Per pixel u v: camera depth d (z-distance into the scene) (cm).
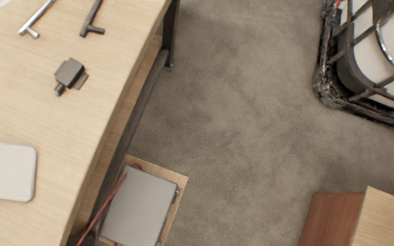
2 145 38.7
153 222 57.6
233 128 137.5
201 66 141.6
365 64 111.5
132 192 58.3
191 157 132.3
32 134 41.1
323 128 143.9
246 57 145.9
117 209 57.2
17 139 40.6
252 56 146.4
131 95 113.8
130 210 57.5
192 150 132.9
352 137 145.3
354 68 115.2
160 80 137.5
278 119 141.5
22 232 38.0
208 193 130.0
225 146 135.3
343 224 103.3
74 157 41.4
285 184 135.5
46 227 38.8
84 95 43.4
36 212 39.0
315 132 142.8
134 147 129.8
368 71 112.4
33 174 39.3
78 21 45.6
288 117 142.4
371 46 105.2
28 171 39.2
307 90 146.9
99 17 46.3
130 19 46.9
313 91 147.3
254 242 128.2
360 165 142.8
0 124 40.6
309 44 152.9
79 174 41.0
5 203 38.5
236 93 141.2
